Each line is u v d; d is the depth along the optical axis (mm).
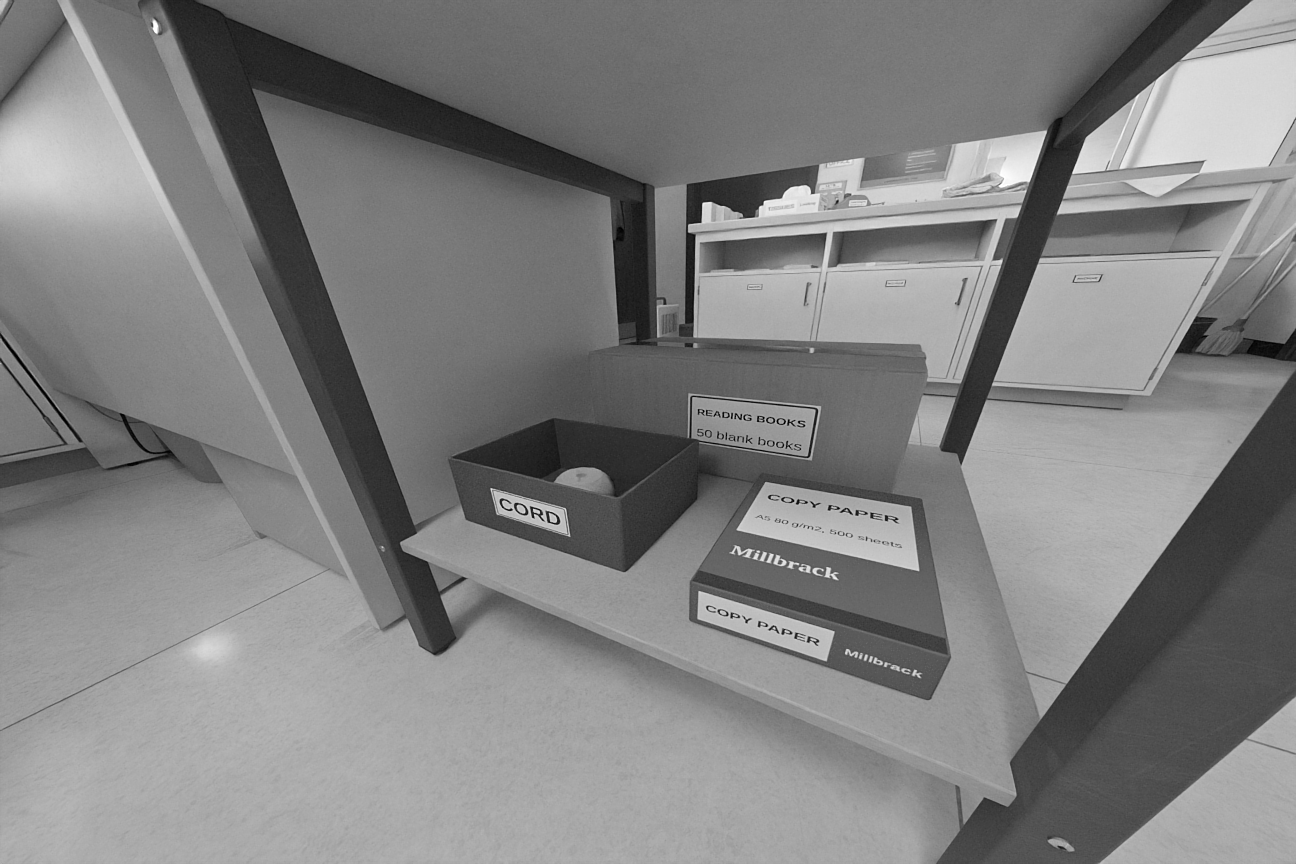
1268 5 2046
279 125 344
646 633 299
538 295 629
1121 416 1319
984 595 329
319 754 390
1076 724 170
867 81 347
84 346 644
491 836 328
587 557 379
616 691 445
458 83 336
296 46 280
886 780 359
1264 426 120
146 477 1019
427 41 280
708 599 289
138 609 579
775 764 373
